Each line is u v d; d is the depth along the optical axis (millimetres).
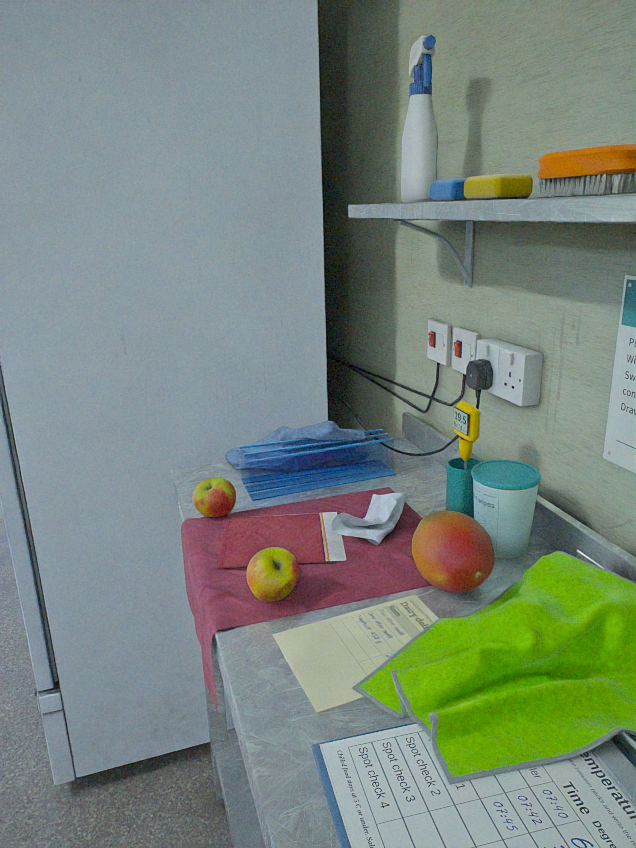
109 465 1442
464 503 1090
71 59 1201
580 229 940
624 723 679
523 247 1072
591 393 959
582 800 592
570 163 747
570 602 796
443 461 1343
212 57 1269
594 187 722
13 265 1269
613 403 915
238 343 1449
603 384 934
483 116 1136
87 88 1221
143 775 1715
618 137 855
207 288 1394
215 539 1079
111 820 1595
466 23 1153
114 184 1281
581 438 993
